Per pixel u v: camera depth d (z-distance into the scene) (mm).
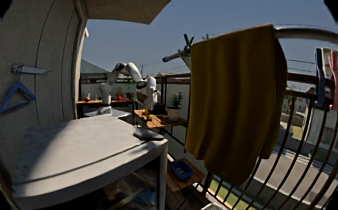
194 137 418
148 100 988
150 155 308
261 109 204
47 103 659
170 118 945
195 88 389
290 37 120
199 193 863
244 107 239
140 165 279
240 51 241
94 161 220
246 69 225
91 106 1812
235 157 251
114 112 1443
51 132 291
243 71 238
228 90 271
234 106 270
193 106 404
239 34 226
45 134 263
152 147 319
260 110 206
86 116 1227
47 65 602
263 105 200
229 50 262
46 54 546
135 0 1319
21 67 239
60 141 257
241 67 246
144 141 353
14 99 221
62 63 934
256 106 212
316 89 212
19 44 173
